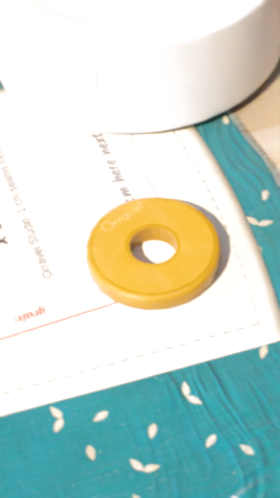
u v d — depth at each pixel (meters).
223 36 0.558
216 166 0.578
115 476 0.472
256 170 0.577
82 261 0.541
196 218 0.545
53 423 0.487
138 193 0.567
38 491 0.467
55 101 0.576
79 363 0.506
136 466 0.474
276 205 0.563
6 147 0.587
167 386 0.499
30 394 0.496
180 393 0.496
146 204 0.550
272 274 0.537
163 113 0.576
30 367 0.504
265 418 0.489
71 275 0.536
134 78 0.558
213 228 0.542
